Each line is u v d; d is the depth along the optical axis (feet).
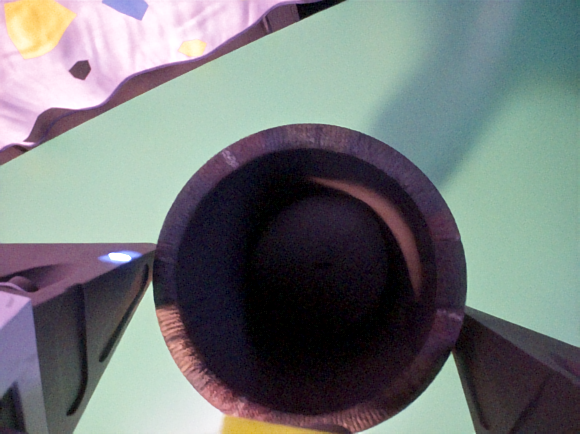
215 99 1.431
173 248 0.337
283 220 0.715
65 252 0.279
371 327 0.561
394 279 0.598
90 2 1.174
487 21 1.322
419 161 1.236
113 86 1.498
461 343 0.352
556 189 1.138
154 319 1.255
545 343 0.292
